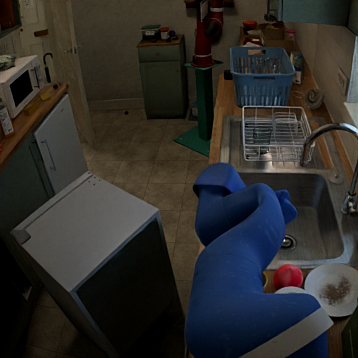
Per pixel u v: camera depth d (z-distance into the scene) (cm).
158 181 277.9
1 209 149.6
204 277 37.2
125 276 125.3
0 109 160.3
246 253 41.8
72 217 126.6
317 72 203.9
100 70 347.9
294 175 139.8
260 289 37.4
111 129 343.0
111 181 277.9
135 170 289.2
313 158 147.7
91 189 139.8
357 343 69.5
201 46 262.1
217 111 179.1
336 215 120.1
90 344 165.6
